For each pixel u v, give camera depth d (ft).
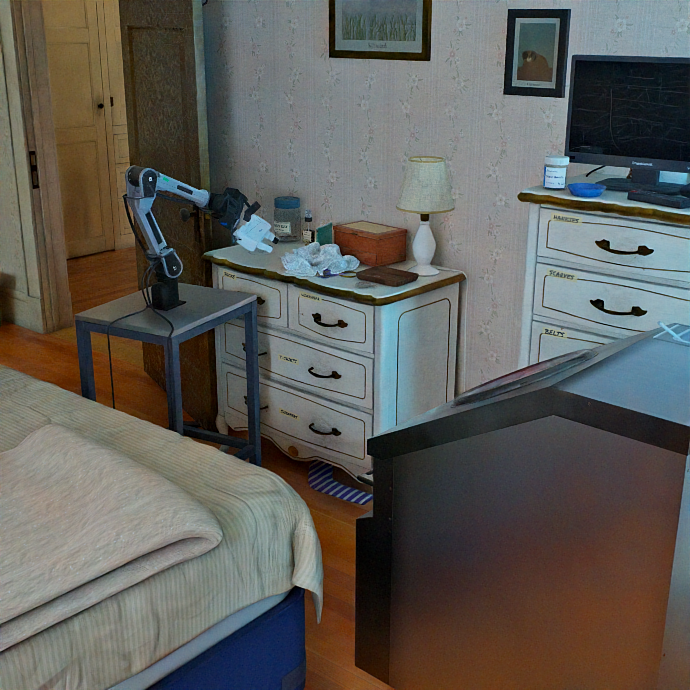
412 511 6.902
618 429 5.593
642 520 5.636
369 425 10.045
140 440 7.016
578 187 8.225
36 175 15.619
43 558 5.131
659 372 6.091
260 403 11.136
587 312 8.263
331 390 10.269
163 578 5.492
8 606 4.656
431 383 10.467
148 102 12.471
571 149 8.615
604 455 5.705
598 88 8.330
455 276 10.241
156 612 5.495
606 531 5.824
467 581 6.701
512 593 6.448
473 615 6.740
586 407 5.704
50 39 19.856
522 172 9.882
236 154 12.452
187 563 5.634
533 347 8.732
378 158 11.010
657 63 7.989
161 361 13.721
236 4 11.807
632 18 8.776
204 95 10.961
